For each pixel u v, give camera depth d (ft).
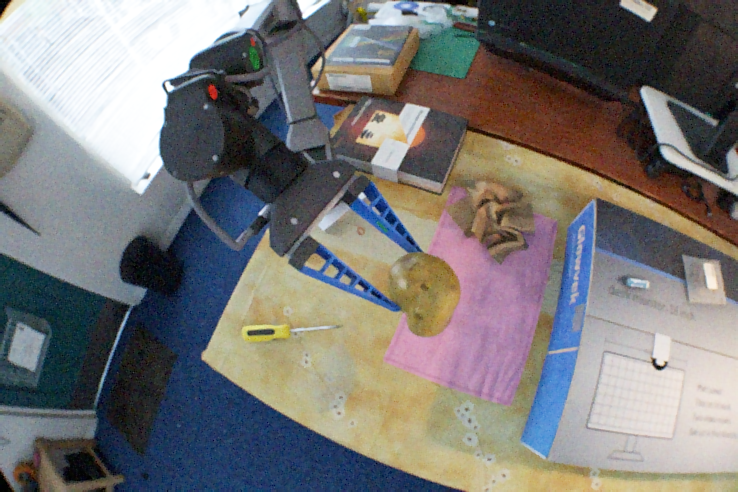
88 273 3.404
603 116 2.377
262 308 1.928
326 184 0.831
